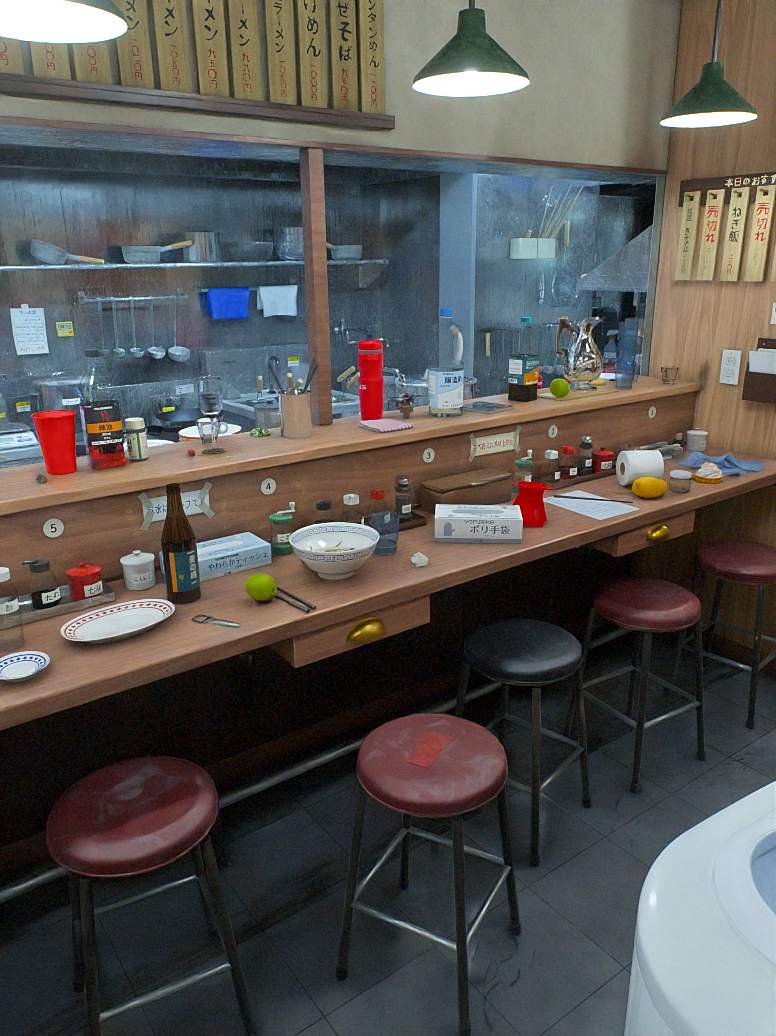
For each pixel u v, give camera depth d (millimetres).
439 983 1726
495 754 1608
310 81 1994
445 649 2832
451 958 1787
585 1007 1666
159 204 3983
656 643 3219
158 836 1392
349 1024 1636
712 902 726
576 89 2543
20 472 1822
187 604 1665
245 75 1895
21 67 1623
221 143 1960
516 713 2740
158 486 1790
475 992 1703
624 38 2611
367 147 2147
